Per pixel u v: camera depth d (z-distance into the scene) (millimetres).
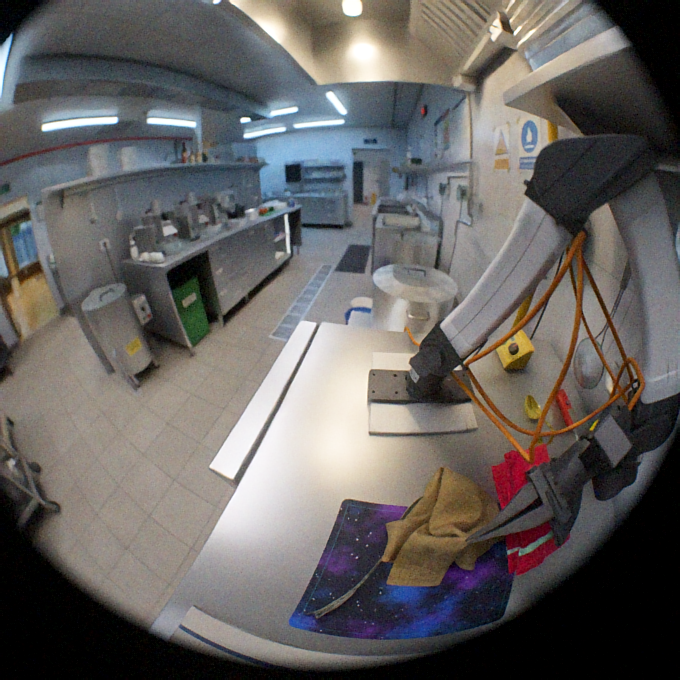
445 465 219
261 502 193
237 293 2168
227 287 2062
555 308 393
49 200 748
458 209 1366
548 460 134
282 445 280
